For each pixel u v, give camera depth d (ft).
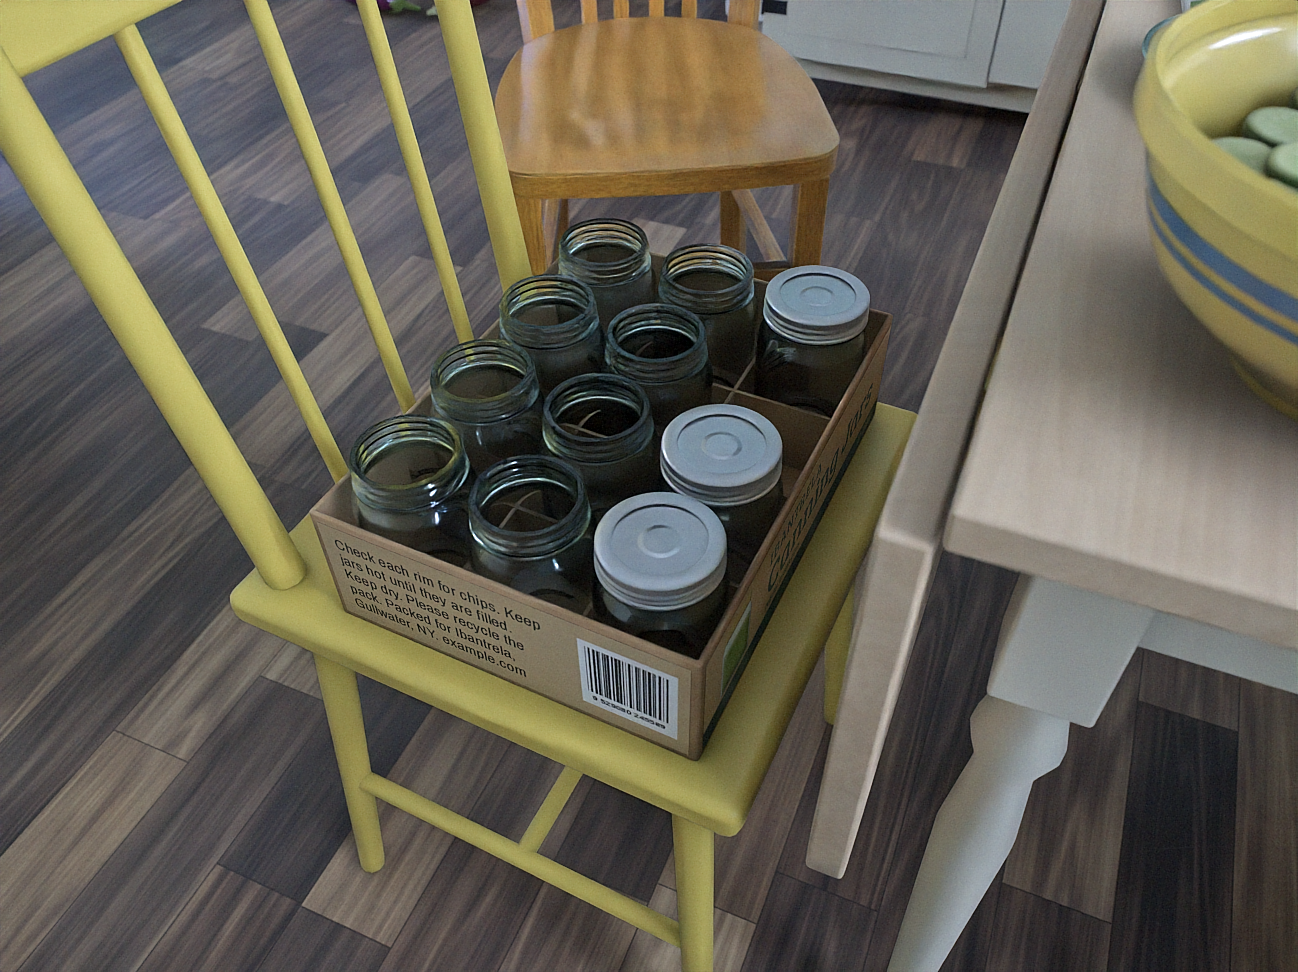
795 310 2.367
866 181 6.551
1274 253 1.020
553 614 1.924
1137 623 1.461
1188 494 1.189
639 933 3.276
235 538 4.481
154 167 6.794
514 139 3.795
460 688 2.182
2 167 6.819
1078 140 1.783
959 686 3.906
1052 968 3.186
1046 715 1.686
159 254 6.062
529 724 2.122
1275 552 1.126
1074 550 1.144
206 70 7.837
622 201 6.417
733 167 3.676
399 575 2.091
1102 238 1.567
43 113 7.365
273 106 7.397
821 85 7.524
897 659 1.394
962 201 6.366
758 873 3.408
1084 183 1.682
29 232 6.250
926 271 5.840
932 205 6.337
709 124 3.877
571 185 3.672
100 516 4.583
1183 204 1.122
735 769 2.040
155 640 4.104
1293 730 3.757
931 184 6.514
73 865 3.457
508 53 7.985
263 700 3.902
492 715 2.149
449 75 7.721
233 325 5.564
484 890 3.380
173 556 4.413
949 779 3.637
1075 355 1.370
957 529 1.192
